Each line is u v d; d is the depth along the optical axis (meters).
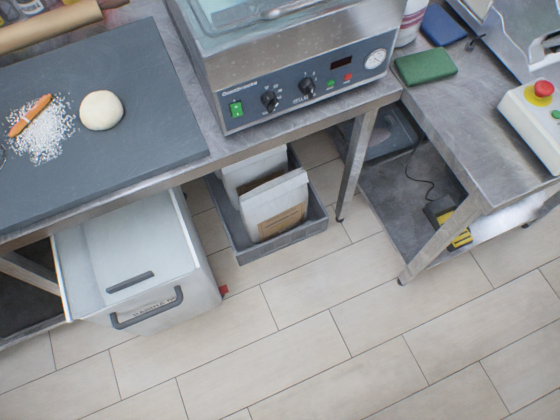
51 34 1.019
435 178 1.565
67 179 0.847
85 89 0.950
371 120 1.074
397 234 1.476
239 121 0.859
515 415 1.386
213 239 1.714
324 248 1.676
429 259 1.256
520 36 0.870
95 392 1.479
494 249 1.641
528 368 1.448
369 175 1.583
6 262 0.942
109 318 1.075
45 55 1.004
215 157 0.883
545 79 0.846
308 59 0.782
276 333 1.542
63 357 1.536
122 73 0.965
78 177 0.848
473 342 1.495
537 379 1.431
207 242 1.710
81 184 0.841
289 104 0.879
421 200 1.529
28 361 1.535
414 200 1.530
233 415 1.429
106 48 1.004
